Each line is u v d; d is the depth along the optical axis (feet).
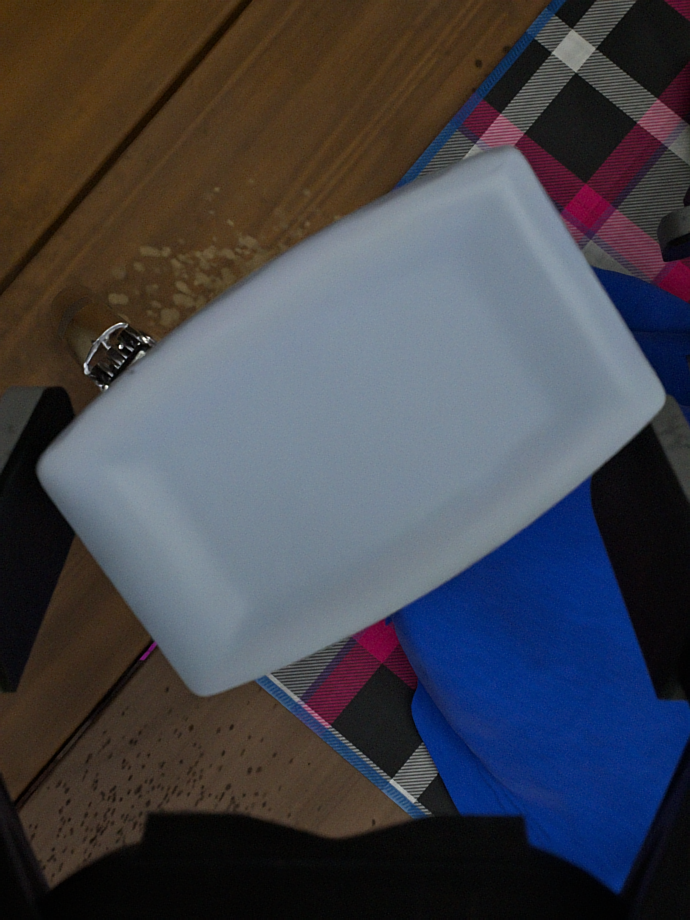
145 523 0.322
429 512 0.326
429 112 1.079
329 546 0.329
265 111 1.082
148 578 0.322
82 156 1.085
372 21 1.084
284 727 1.056
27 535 0.325
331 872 0.197
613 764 0.969
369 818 1.051
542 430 0.321
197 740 1.058
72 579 1.067
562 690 0.935
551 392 0.318
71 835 1.056
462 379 0.319
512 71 1.070
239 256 1.077
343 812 1.052
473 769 1.036
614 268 1.060
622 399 0.312
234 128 1.082
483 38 1.081
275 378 0.319
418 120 1.079
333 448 0.323
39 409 0.343
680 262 1.059
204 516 0.327
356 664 1.049
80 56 1.089
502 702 0.925
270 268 0.309
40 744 1.061
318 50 1.084
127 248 1.080
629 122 1.065
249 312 0.308
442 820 0.210
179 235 1.079
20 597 0.319
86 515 0.319
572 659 0.954
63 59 1.089
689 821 0.188
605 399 0.313
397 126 1.079
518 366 0.318
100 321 0.838
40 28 1.091
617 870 0.989
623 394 0.312
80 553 1.068
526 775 0.975
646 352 0.995
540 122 1.067
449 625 0.897
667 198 1.062
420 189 0.301
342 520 0.327
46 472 0.317
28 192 1.084
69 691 1.062
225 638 0.328
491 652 0.913
